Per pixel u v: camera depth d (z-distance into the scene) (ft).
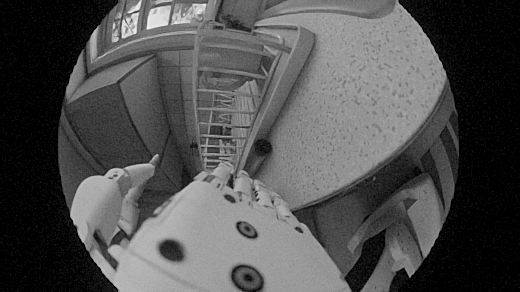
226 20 0.793
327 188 0.236
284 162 0.424
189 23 1.050
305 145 0.323
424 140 0.735
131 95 0.878
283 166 0.429
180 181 3.423
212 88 0.491
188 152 3.357
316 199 0.265
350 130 0.191
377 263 0.308
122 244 0.264
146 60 0.933
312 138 0.297
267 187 0.548
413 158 1.009
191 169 4.238
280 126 0.464
